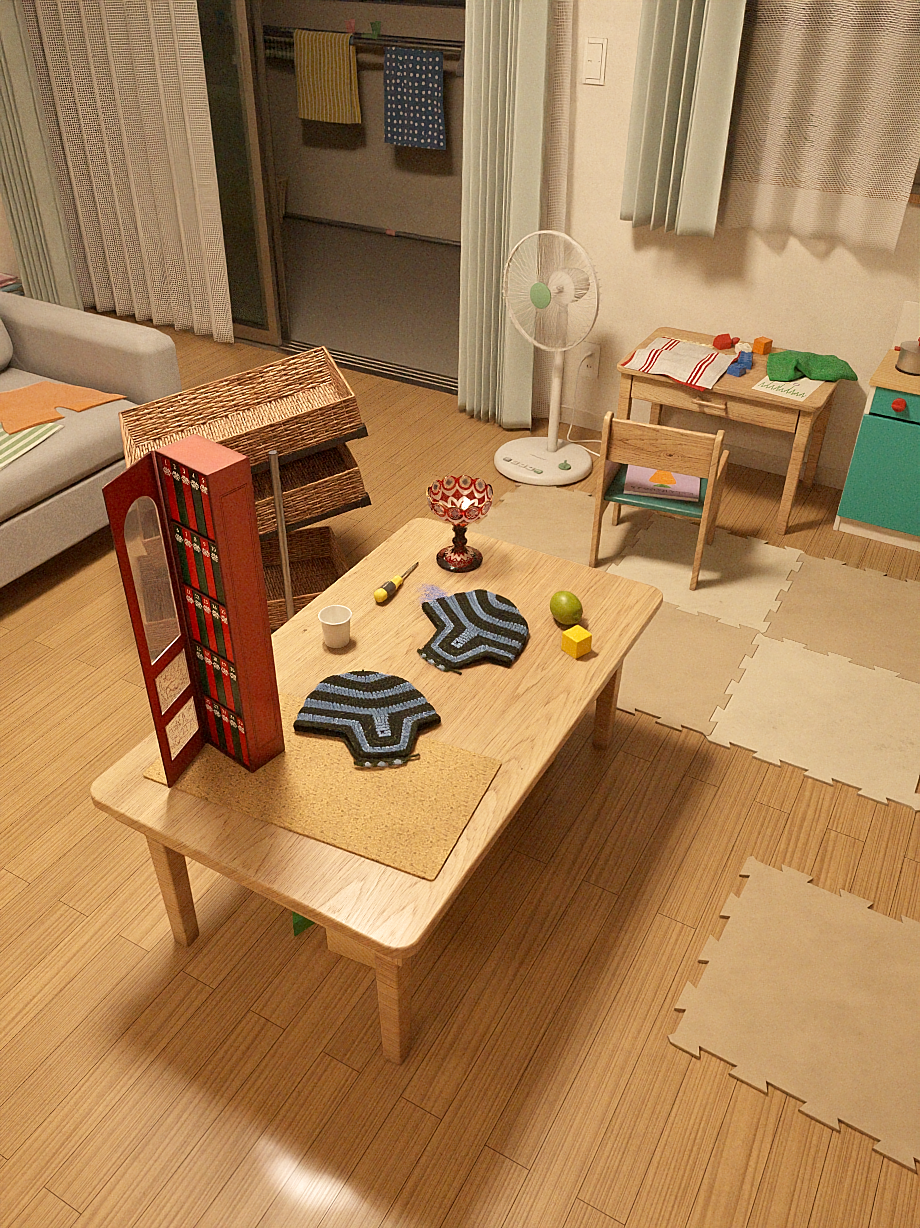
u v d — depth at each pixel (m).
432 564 2.098
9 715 2.295
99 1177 1.473
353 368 3.996
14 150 4.071
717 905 1.885
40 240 4.256
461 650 1.831
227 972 1.755
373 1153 1.506
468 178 3.175
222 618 1.431
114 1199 1.449
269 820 1.508
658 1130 1.539
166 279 4.199
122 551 1.314
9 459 2.469
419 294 4.758
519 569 2.087
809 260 2.933
